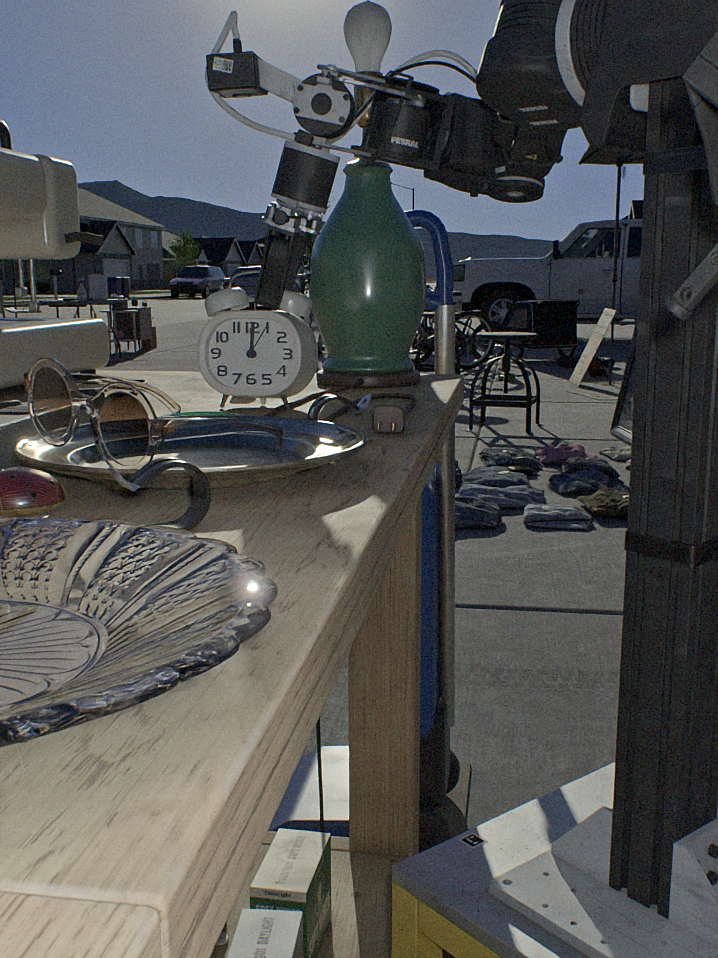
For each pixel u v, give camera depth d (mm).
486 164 1007
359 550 498
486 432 6615
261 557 485
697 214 725
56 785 267
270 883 1122
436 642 1719
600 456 5718
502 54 800
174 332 19023
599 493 4449
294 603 416
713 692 815
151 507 591
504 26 813
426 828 1713
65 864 231
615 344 15273
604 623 2958
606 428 6777
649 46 700
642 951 776
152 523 552
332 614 414
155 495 624
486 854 926
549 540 3894
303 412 1007
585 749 2168
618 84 724
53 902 216
